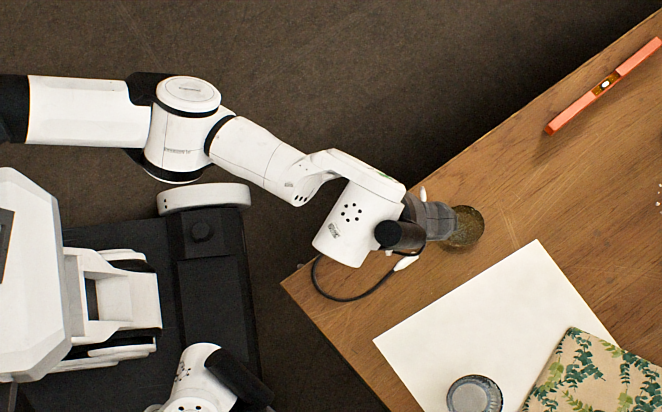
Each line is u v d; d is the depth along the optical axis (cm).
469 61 286.6
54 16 287.9
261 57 286.5
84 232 262.7
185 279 259.0
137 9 288.3
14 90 146.8
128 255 213.0
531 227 189.7
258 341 276.1
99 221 280.3
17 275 141.7
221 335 257.2
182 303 258.2
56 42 286.9
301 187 150.1
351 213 145.6
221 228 258.7
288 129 283.9
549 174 191.0
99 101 150.0
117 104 150.7
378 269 188.5
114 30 287.4
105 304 205.6
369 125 284.1
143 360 258.5
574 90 193.1
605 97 193.0
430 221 160.2
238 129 152.4
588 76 193.5
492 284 188.2
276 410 273.7
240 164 151.7
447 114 284.6
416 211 154.7
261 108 284.6
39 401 257.1
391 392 185.6
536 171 191.1
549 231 189.6
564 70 286.4
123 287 205.6
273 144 151.5
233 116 155.2
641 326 187.3
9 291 141.2
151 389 257.6
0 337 140.2
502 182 190.8
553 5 288.8
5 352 139.9
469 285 188.1
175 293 259.8
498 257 188.9
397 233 143.5
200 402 150.4
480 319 187.3
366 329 187.1
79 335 189.1
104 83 152.5
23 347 140.3
